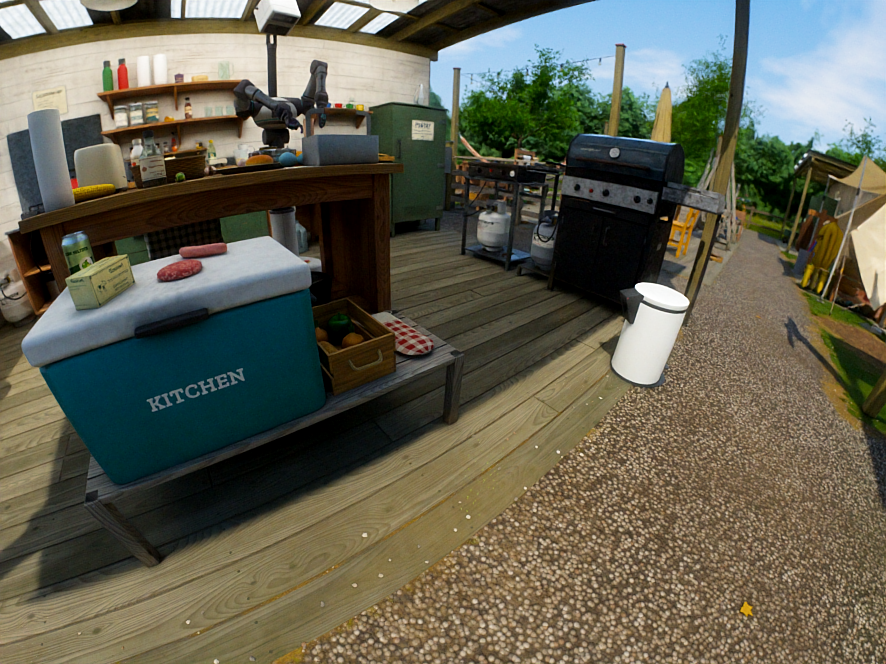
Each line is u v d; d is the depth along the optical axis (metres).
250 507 0.834
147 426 0.537
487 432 1.156
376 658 0.523
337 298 1.621
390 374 0.956
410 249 3.257
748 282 3.112
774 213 29.319
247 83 1.184
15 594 0.389
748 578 0.565
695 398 1.289
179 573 0.618
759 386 1.338
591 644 0.526
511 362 1.555
